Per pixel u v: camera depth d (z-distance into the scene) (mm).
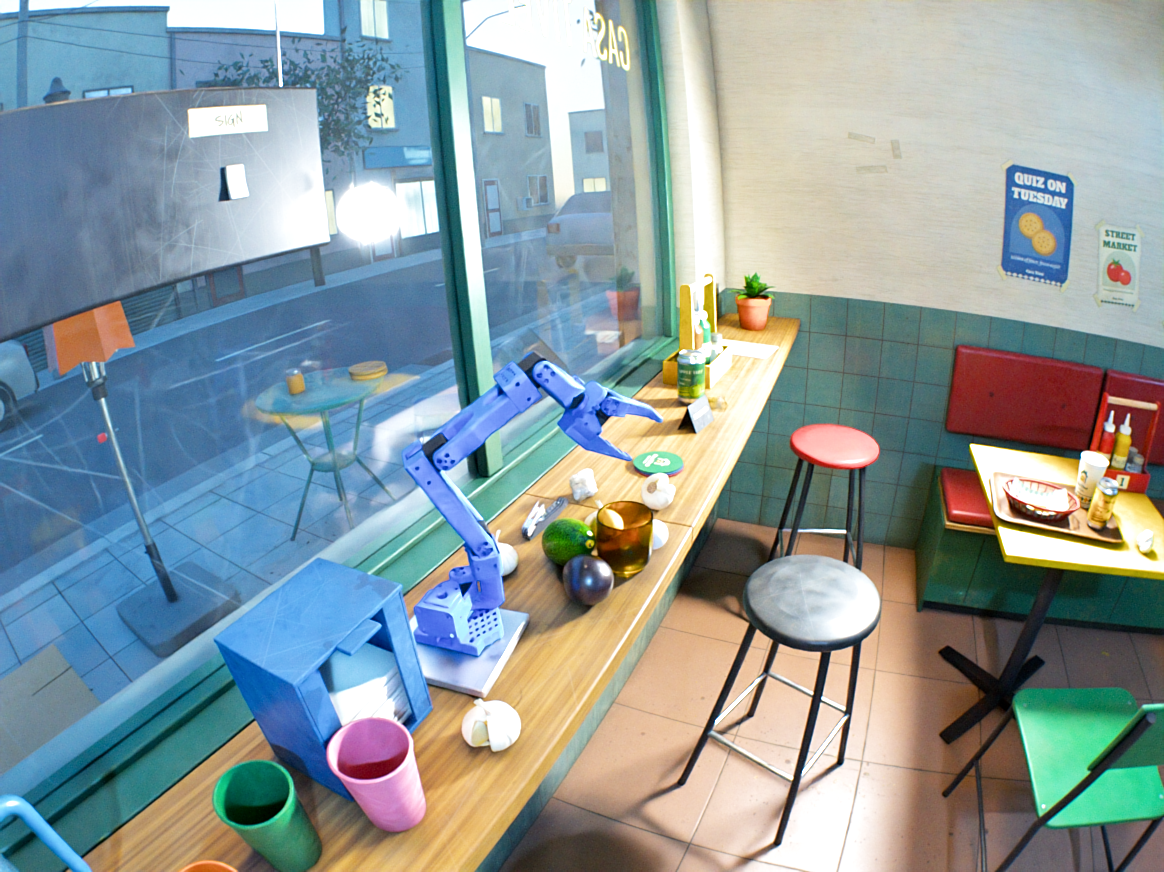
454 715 590
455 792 493
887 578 2066
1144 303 1324
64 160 360
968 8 1318
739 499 2572
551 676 639
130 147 415
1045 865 788
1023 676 1367
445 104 853
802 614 1054
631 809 1335
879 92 1653
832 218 1943
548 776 1359
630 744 1550
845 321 2062
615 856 1201
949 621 1758
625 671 1768
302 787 491
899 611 1876
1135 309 1355
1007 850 886
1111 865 578
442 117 865
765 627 1058
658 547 845
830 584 1122
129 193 427
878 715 1465
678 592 2196
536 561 856
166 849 391
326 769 464
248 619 484
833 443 1738
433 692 624
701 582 2236
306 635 465
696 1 1702
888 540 2256
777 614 1072
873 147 1753
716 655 1853
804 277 2086
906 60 1544
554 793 1411
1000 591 1625
